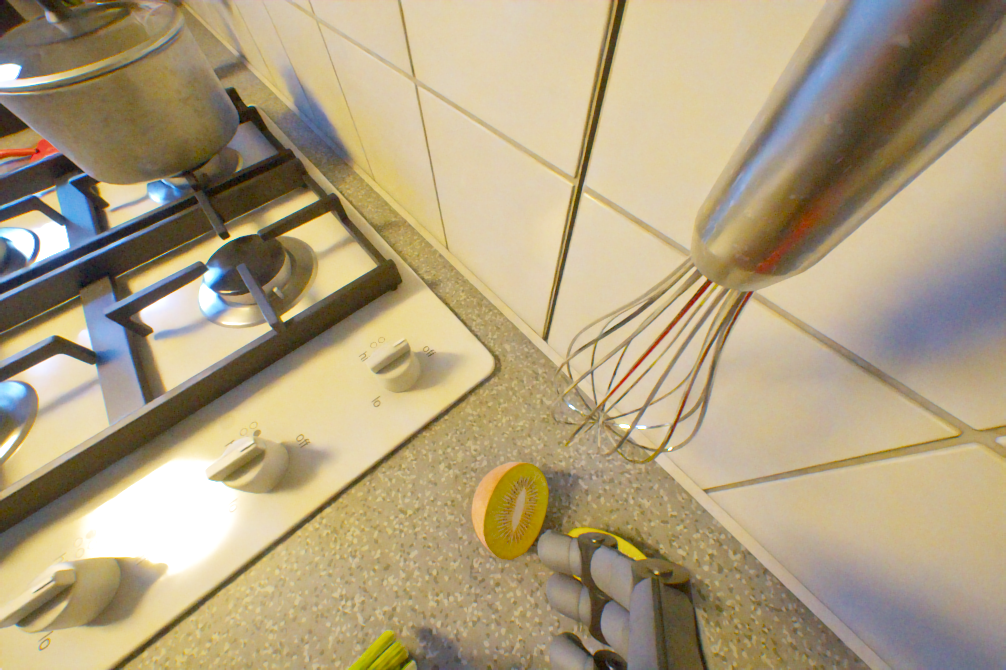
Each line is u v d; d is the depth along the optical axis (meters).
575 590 0.106
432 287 0.329
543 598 0.207
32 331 0.324
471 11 0.150
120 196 0.421
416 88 0.222
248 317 0.313
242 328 0.311
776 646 0.190
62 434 0.271
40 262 0.325
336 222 0.374
